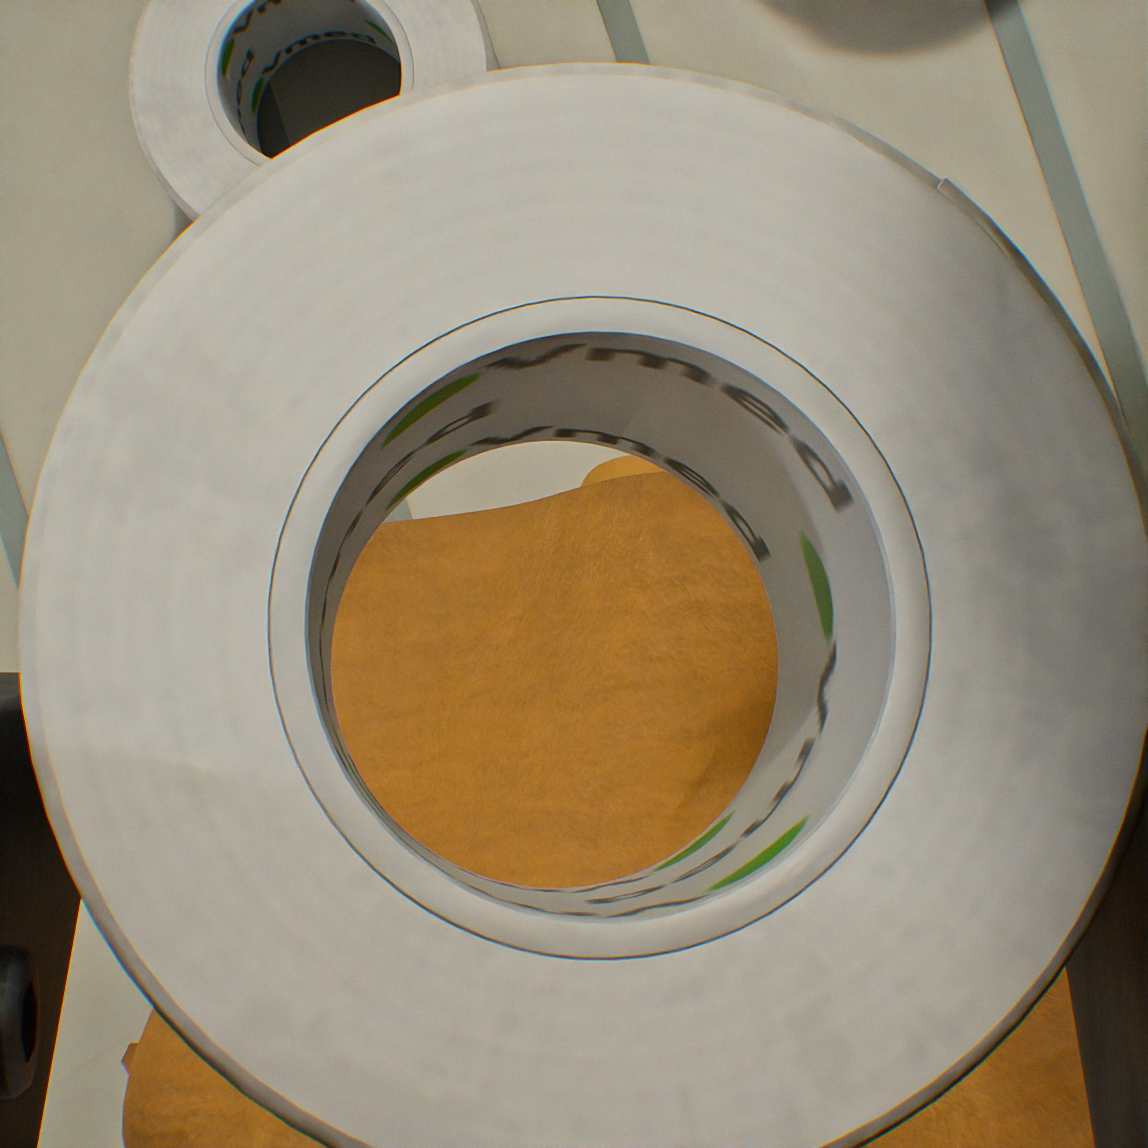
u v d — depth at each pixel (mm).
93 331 385
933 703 111
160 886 109
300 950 109
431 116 111
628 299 111
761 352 111
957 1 382
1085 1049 129
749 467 129
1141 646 112
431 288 111
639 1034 109
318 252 111
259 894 109
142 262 385
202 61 349
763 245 112
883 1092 110
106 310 385
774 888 110
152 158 349
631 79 112
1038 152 381
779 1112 109
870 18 382
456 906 109
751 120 112
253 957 109
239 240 111
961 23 382
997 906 110
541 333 111
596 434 141
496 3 384
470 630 359
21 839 122
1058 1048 362
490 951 109
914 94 382
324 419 110
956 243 112
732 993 110
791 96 383
